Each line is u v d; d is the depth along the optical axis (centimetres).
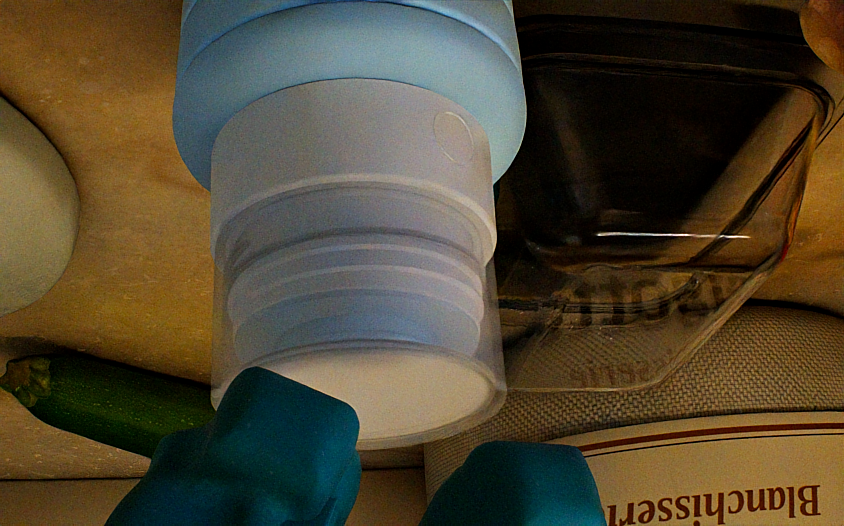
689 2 29.0
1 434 59.0
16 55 29.1
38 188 32.0
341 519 11.6
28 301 38.5
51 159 32.5
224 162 19.4
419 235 18.2
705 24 29.9
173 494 10.7
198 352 49.4
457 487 12.0
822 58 25.4
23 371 45.0
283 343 18.5
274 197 18.4
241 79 18.9
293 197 18.2
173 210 37.6
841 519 42.4
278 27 18.5
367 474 68.3
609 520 42.5
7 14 27.5
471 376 18.3
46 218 33.2
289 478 10.7
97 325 46.1
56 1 27.2
